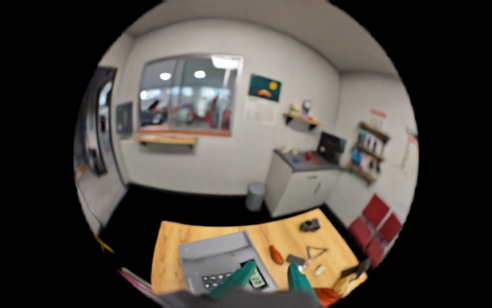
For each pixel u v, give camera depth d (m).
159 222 0.868
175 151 1.180
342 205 1.184
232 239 0.189
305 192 1.214
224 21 0.586
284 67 1.021
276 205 1.236
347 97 1.123
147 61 0.577
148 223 0.766
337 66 0.985
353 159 1.060
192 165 1.303
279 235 0.289
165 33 0.436
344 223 1.011
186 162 1.269
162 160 1.177
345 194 1.184
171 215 1.045
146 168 1.151
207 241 0.179
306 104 1.157
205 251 0.155
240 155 1.387
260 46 0.857
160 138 0.952
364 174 0.812
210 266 0.143
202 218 1.171
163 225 0.230
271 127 1.320
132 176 1.119
